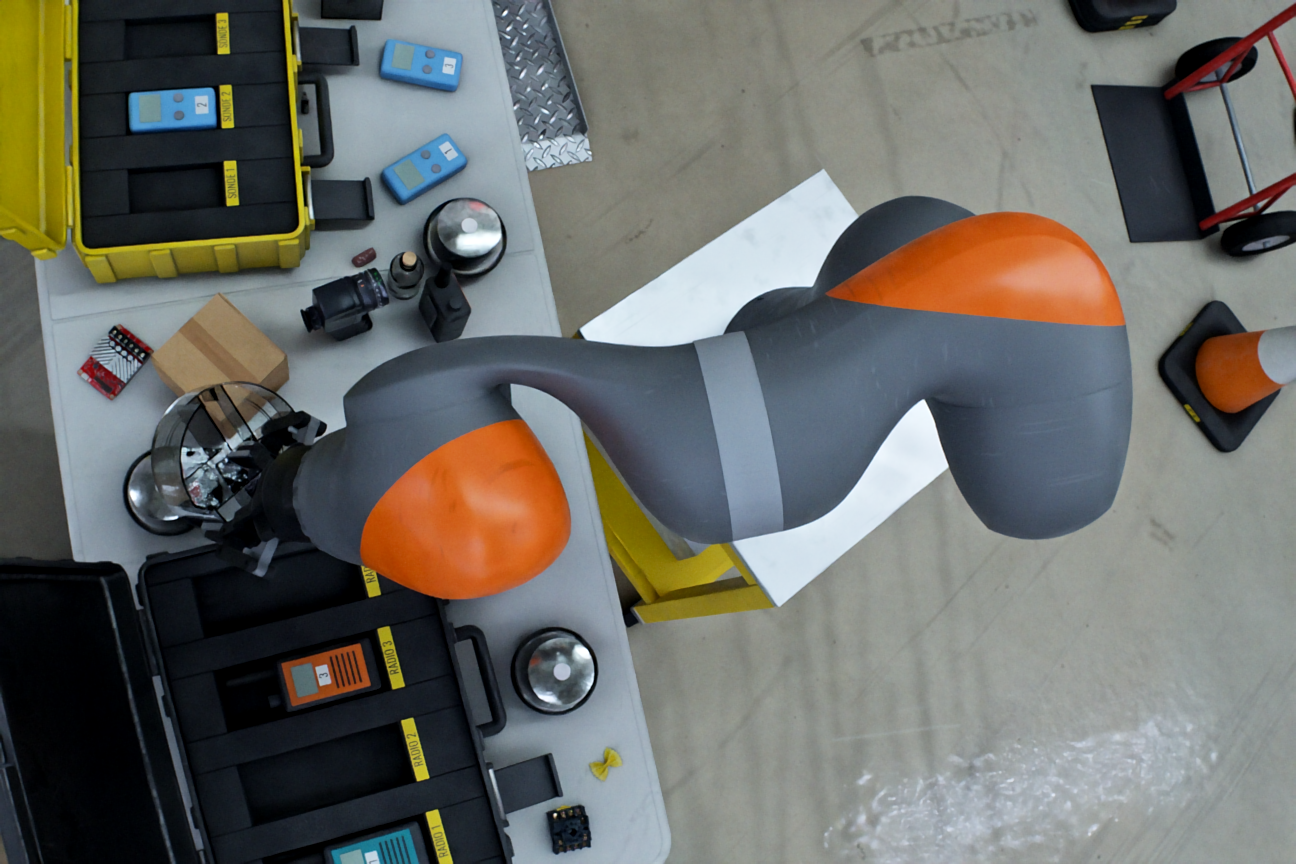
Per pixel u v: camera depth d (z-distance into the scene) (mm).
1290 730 2471
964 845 2215
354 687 1195
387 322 1368
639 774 1343
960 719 2262
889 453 1528
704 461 709
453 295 1286
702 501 718
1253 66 2624
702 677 2145
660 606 1895
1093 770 2319
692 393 716
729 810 2111
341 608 1212
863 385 709
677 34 2388
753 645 2182
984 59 2585
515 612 1343
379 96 1417
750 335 747
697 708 2132
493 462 721
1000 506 748
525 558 721
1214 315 2591
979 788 2246
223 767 1151
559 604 1357
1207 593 2473
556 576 1363
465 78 1451
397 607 1227
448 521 704
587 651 1292
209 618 1203
